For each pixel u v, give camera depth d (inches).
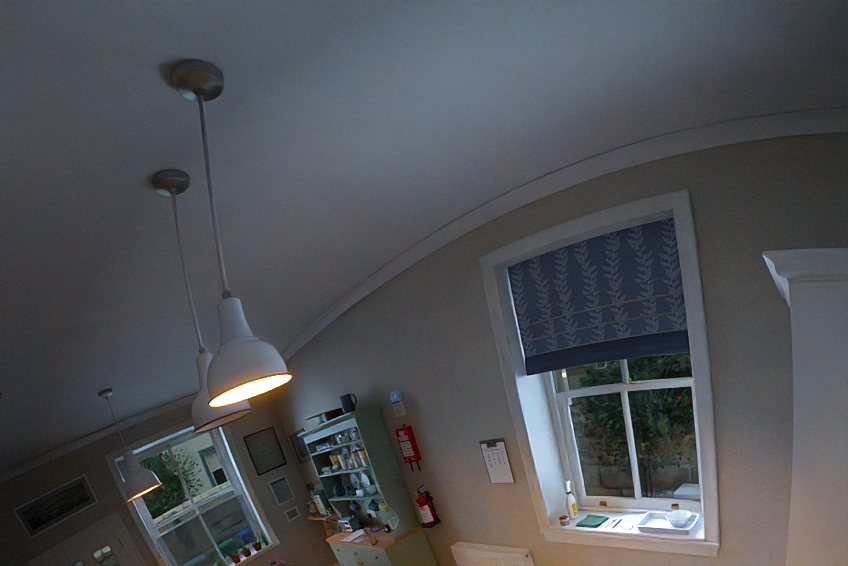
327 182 28.36
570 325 69.81
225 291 17.54
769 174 37.91
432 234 59.55
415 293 73.27
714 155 38.54
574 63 19.23
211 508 114.55
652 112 30.44
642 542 88.36
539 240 56.82
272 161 18.86
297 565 154.78
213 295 40.74
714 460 70.22
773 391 59.39
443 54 13.98
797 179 36.91
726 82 23.28
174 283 29.11
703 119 32.21
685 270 52.45
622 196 47.69
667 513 87.78
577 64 19.45
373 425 99.14
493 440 89.45
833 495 40.19
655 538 85.80
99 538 65.98
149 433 79.08
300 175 24.04
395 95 17.59
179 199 15.14
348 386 101.53
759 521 74.27
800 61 17.64
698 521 88.54
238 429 116.15
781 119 30.03
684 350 64.11
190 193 15.49
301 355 103.57
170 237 19.59
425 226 55.04
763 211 42.23
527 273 65.57
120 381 44.37
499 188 47.77
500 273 65.29
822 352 32.37
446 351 80.11
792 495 42.37
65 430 41.36
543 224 54.95
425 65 14.73
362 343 88.87
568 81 22.32
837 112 26.02
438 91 19.23
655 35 15.55
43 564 45.39
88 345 24.82
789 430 62.04
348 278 66.93
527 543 105.48
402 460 109.37
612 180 46.18
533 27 13.07
